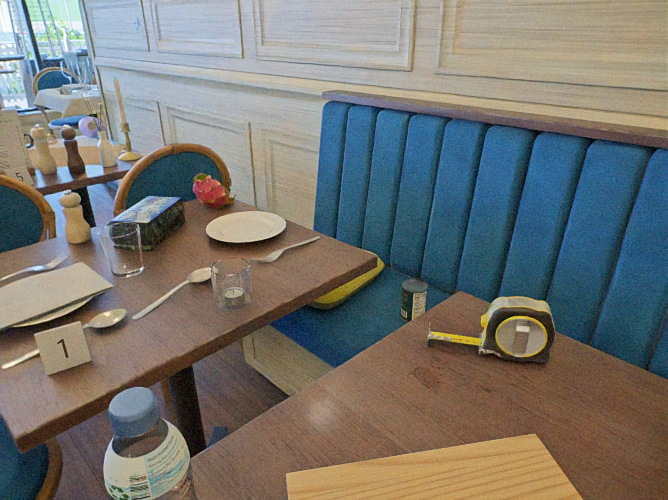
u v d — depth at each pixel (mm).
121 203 1346
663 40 988
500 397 640
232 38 2029
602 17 1052
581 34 1092
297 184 2022
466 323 797
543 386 658
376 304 1353
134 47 2677
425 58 1392
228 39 2051
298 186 2021
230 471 537
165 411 1620
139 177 1355
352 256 1027
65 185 1526
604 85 1080
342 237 1666
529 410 618
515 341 681
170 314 827
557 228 1143
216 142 2387
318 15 1643
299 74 1794
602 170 1047
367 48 1531
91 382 672
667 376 1032
